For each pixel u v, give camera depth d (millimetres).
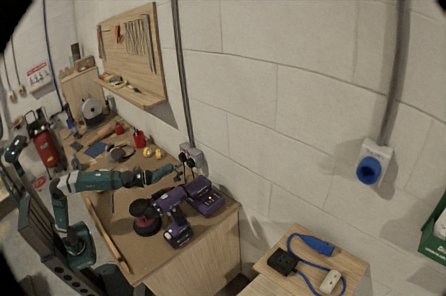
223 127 950
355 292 807
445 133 350
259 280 1183
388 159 459
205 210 1038
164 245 937
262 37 614
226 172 1094
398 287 606
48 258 755
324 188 714
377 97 462
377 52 408
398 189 510
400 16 304
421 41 309
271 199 943
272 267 733
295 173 780
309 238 783
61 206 792
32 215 738
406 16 306
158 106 1303
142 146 1556
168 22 877
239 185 1066
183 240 938
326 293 628
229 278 1507
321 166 686
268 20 569
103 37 1518
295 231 860
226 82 813
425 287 497
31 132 2139
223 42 728
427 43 300
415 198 473
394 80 391
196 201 1077
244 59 704
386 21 350
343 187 655
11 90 1894
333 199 705
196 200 1054
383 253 622
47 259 752
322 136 635
